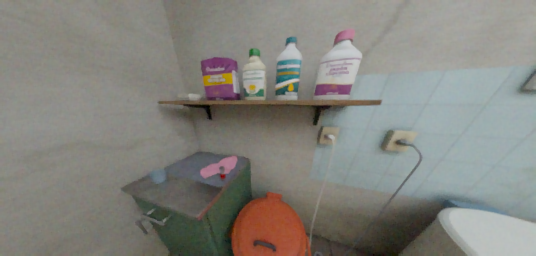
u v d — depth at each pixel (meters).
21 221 0.302
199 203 0.391
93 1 0.360
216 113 0.684
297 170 0.667
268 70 0.506
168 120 0.619
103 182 0.428
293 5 0.401
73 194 0.371
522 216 0.435
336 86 0.340
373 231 0.673
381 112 0.442
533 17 0.280
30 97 0.293
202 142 0.822
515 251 0.290
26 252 0.313
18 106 0.282
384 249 0.701
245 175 0.685
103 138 0.415
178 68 0.634
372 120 0.461
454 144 0.414
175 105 0.645
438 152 0.437
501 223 0.363
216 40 0.523
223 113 0.668
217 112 0.679
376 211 0.616
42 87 0.305
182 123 0.699
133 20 0.448
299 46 0.440
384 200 0.578
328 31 0.399
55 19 0.310
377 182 0.552
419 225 0.574
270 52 0.477
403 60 0.373
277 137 0.623
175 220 0.450
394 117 0.436
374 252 0.735
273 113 0.576
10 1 0.261
